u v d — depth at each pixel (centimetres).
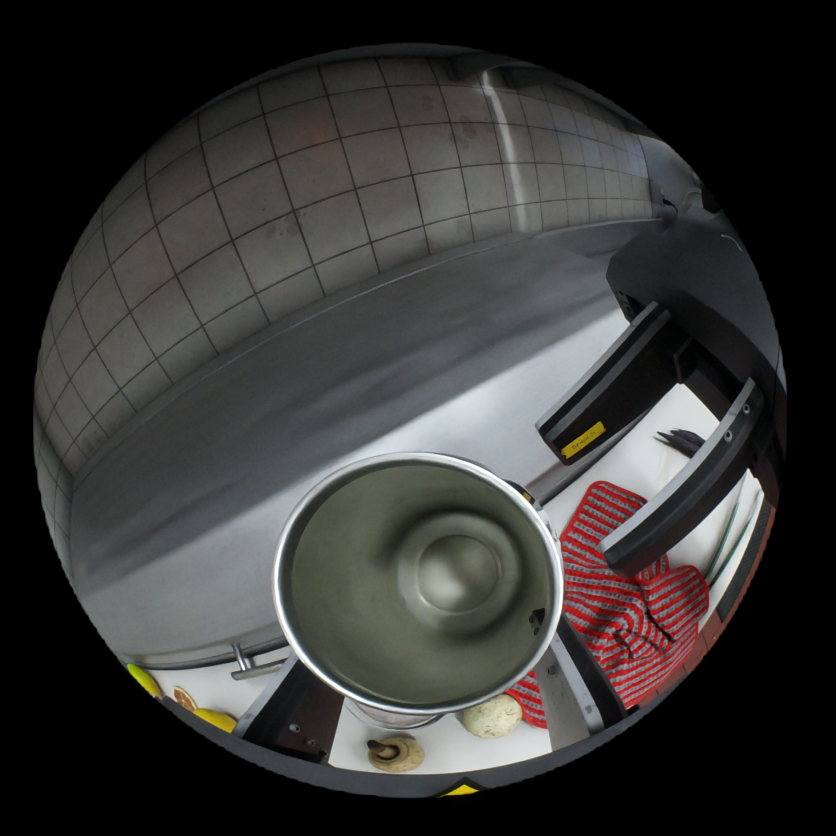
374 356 38.5
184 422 39.2
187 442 36.0
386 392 33.8
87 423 39.2
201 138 23.7
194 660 24.2
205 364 48.6
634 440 36.1
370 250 53.0
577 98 37.0
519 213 60.4
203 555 25.4
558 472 32.0
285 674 5.7
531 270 47.3
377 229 50.9
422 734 19.1
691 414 35.6
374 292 51.0
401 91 32.5
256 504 27.4
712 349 5.9
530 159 51.5
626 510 30.2
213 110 19.1
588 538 29.5
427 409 31.0
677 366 7.5
